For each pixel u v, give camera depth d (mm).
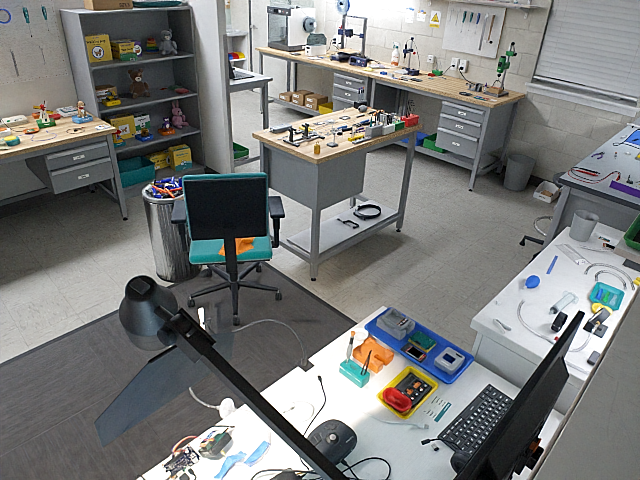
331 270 3100
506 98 4027
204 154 4215
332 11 5494
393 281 3024
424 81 4435
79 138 3000
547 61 4008
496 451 672
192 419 2046
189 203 2163
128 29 3615
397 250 3353
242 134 5384
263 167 2915
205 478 1075
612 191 2272
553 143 4218
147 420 2027
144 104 3596
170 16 3772
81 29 3030
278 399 1288
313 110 5756
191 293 2692
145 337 489
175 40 3848
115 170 3313
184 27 3681
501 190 4360
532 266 1716
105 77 3643
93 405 2075
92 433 1950
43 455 1841
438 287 2989
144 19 3674
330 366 1404
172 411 2077
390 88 5095
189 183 2099
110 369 2267
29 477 1754
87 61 3146
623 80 3646
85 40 3078
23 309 2607
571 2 3701
